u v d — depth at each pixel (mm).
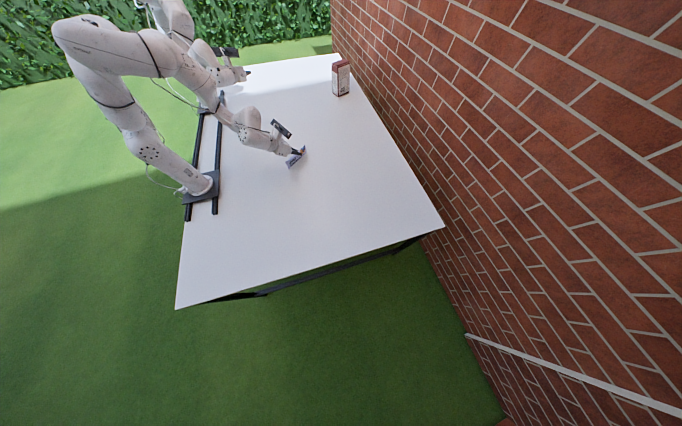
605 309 498
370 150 962
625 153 391
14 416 952
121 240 1470
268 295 1296
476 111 704
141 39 348
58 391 1012
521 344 808
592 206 468
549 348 687
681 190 338
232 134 1013
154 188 1726
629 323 458
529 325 745
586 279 522
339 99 1182
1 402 978
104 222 1546
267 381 1067
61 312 1209
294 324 1213
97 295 1268
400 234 739
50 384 1025
